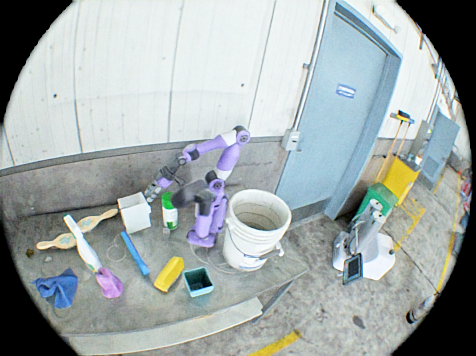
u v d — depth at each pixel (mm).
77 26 442
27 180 635
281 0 710
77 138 700
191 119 919
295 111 1164
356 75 1437
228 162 856
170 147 951
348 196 2312
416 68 1576
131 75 679
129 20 538
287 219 724
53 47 433
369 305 1496
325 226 2407
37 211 738
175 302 642
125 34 566
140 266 672
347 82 1440
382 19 919
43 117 561
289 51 907
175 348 1076
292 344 1208
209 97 893
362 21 918
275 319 1399
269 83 980
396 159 2577
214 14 663
